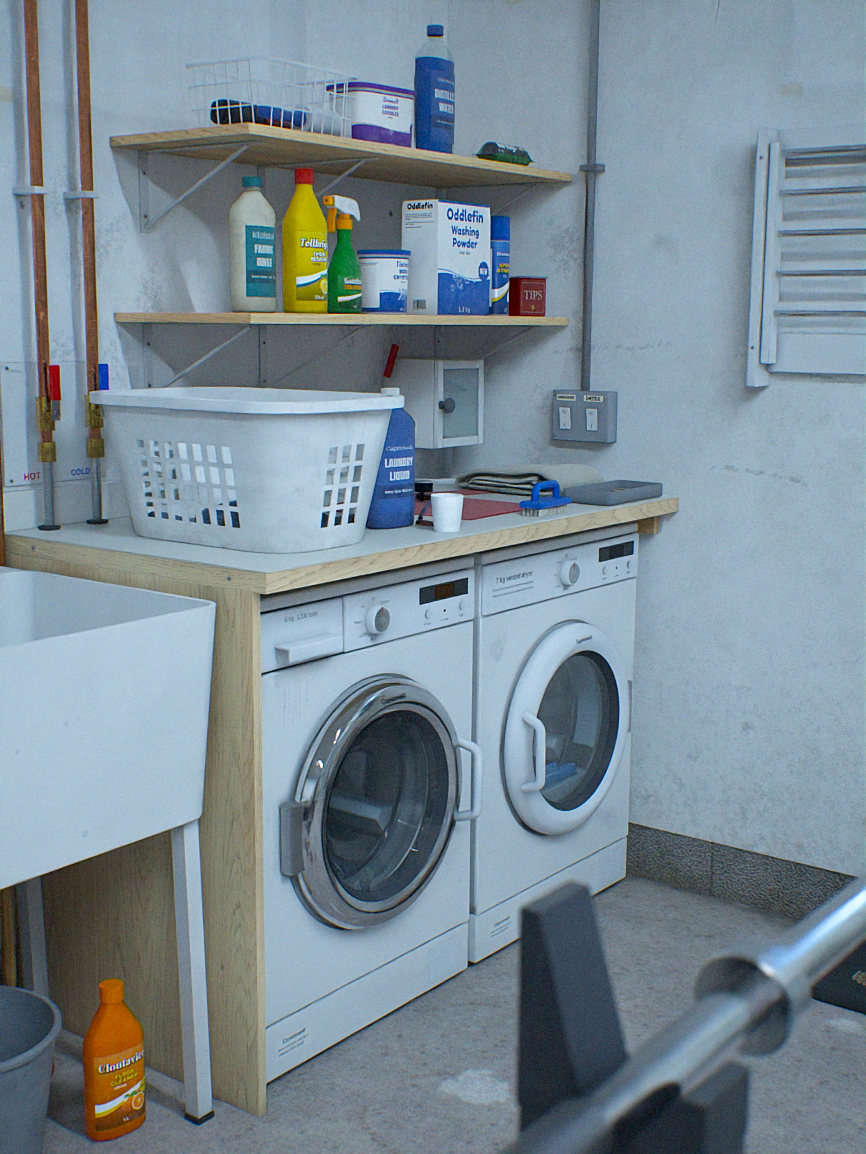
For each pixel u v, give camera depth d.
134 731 2.153
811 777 3.176
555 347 3.423
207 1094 2.401
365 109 2.839
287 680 2.419
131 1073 2.350
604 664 3.176
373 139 2.862
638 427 3.319
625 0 3.199
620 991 2.885
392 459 2.682
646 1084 0.611
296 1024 2.539
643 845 3.464
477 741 2.889
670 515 3.299
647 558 3.349
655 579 3.344
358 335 3.355
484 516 2.873
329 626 2.482
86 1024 2.666
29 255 2.621
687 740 3.349
